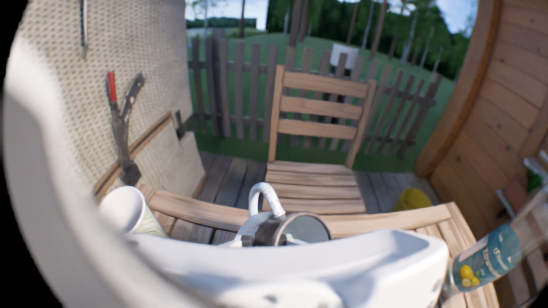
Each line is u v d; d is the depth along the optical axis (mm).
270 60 1133
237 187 1115
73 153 182
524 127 438
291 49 1090
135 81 406
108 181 308
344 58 1110
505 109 612
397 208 934
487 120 786
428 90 1193
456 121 1042
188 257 63
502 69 608
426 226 265
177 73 666
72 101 174
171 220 218
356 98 3088
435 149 1245
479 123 868
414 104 1274
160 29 468
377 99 1269
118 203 135
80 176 199
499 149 648
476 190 792
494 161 680
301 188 676
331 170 790
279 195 631
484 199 690
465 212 834
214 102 1316
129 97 391
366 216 291
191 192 903
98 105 271
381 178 1377
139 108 460
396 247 74
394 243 80
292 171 755
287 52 1101
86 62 197
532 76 338
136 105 442
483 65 757
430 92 1201
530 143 372
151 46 451
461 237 222
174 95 677
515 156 495
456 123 1052
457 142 1096
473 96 907
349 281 54
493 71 701
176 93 690
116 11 237
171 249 65
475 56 790
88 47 173
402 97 1247
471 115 958
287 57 1121
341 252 81
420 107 1286
